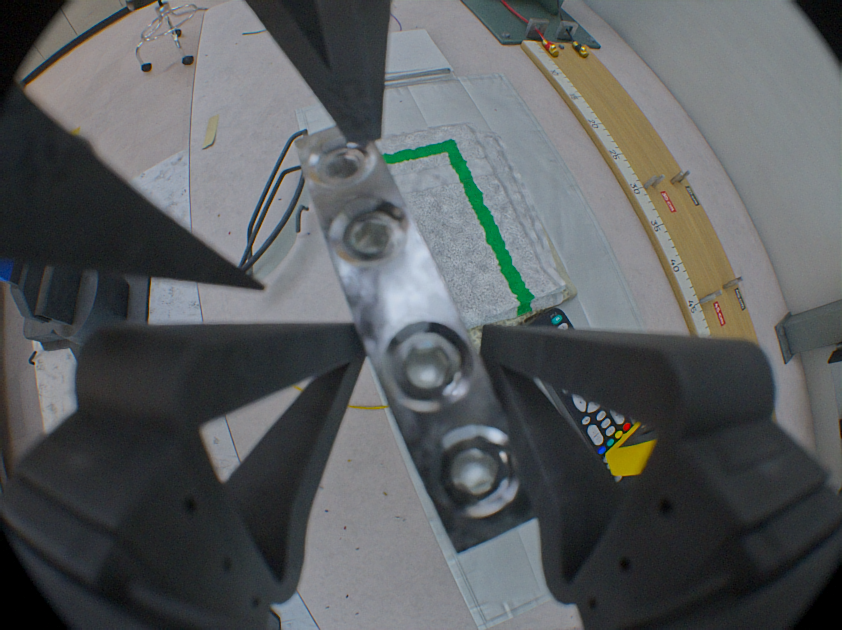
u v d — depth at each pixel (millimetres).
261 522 50
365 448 265
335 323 80
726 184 400
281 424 68
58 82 1267
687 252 336
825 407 303
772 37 213
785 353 336
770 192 343
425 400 85
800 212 301
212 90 337
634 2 397
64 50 1325
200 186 303
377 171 100
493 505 75
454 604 237
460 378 86
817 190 259
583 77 390
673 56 398
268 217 302
